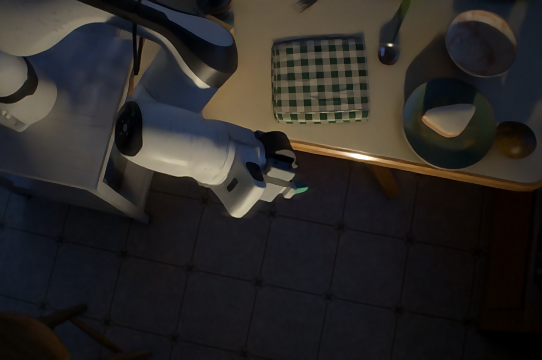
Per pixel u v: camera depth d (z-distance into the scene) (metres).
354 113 1.126
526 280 1.331
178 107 0.743
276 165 0.775
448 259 1.780
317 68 1.153
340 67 1.152
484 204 1.820
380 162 1.112
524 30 1.165
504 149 1.043
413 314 1.741
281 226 1.828
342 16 1.187
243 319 1.758
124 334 1.758
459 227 1.804
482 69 1.132
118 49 1.383
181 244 1.825
